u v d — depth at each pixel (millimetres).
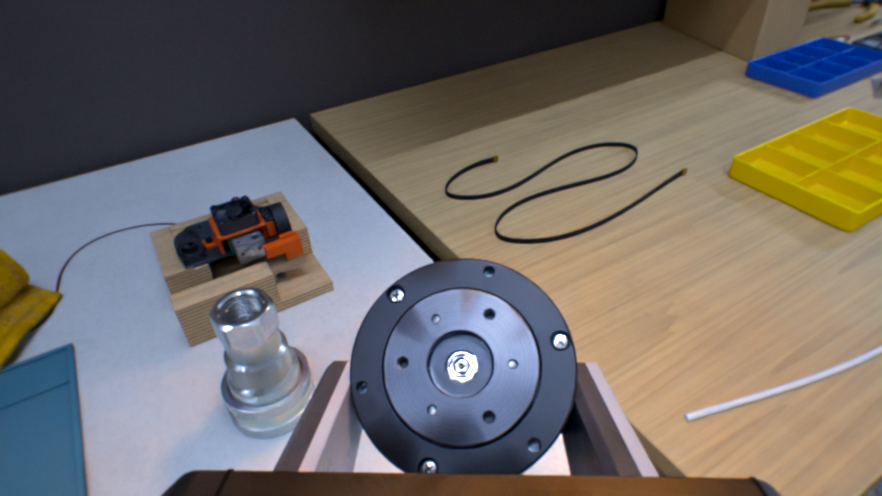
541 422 129
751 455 319
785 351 378
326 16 686
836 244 466
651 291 431
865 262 446
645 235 487
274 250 415
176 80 635
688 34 901
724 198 527
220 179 600
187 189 586
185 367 391
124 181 606
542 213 521
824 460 314
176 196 576
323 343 403
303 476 88
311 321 421
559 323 138
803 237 475
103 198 580
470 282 145
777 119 653
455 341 142
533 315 139
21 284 430
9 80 556
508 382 133
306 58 699
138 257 495
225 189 583
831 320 398
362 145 648
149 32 598
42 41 554
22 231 537
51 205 573
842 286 425
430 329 140
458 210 532
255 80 681
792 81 706
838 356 372
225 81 663
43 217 555
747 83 740
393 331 142
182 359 397
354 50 727
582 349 387
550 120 678
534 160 602
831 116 607
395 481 86
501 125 674
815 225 488
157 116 644
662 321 405
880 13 951
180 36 615
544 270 456
